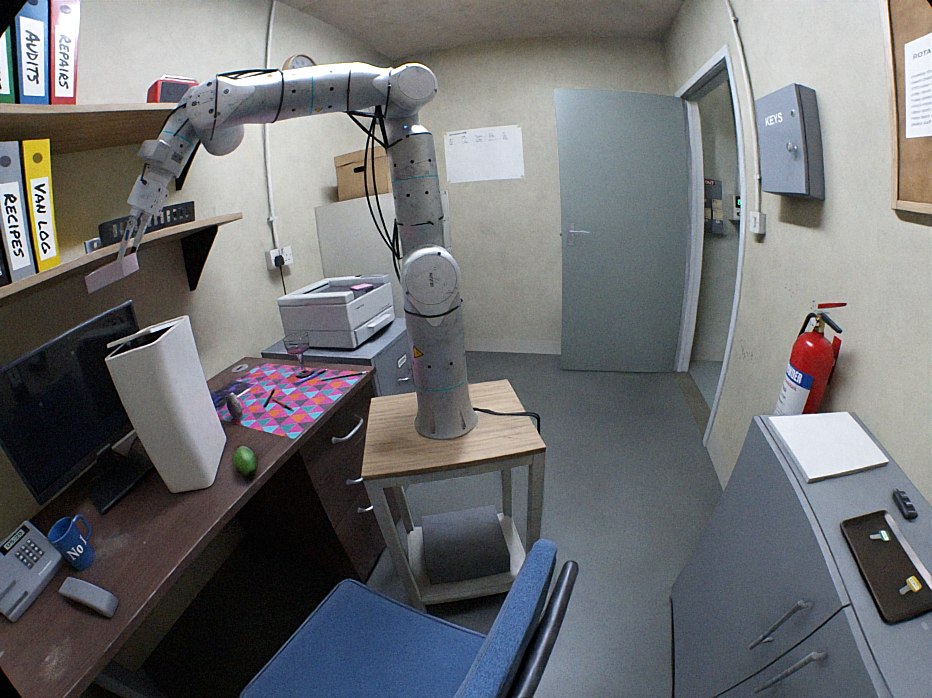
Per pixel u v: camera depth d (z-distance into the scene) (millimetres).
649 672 684
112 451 578
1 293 221
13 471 299
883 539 222
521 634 242
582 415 2090
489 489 1592
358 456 1111
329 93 485
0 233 219
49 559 245
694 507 1303
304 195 1631
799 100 509
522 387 2465
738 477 649
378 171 1606
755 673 293
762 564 441
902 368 352
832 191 558
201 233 936
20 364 289
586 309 2424
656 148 1869
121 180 634
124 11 333
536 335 2914
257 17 901
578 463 1702
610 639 841
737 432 1298
